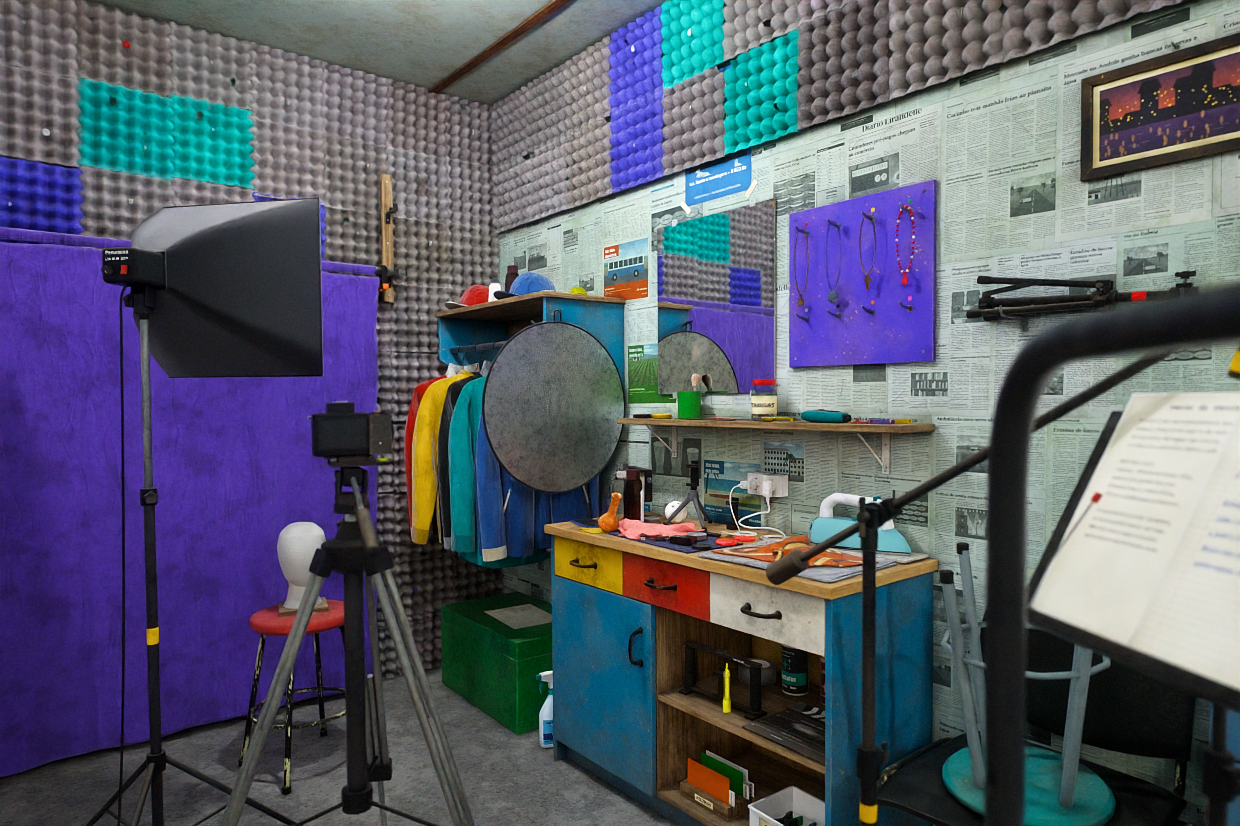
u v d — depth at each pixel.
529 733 2.815
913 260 2.001
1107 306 1.620
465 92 3.465
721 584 1.979
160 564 2.725
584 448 2.798
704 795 2.123
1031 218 1.785
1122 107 1.631
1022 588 0.598
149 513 1.892
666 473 2.782
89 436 2.588
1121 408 1.653
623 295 2.944
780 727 1.971
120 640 2.659
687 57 2.606
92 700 2.612
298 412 3.013
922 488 1.102
